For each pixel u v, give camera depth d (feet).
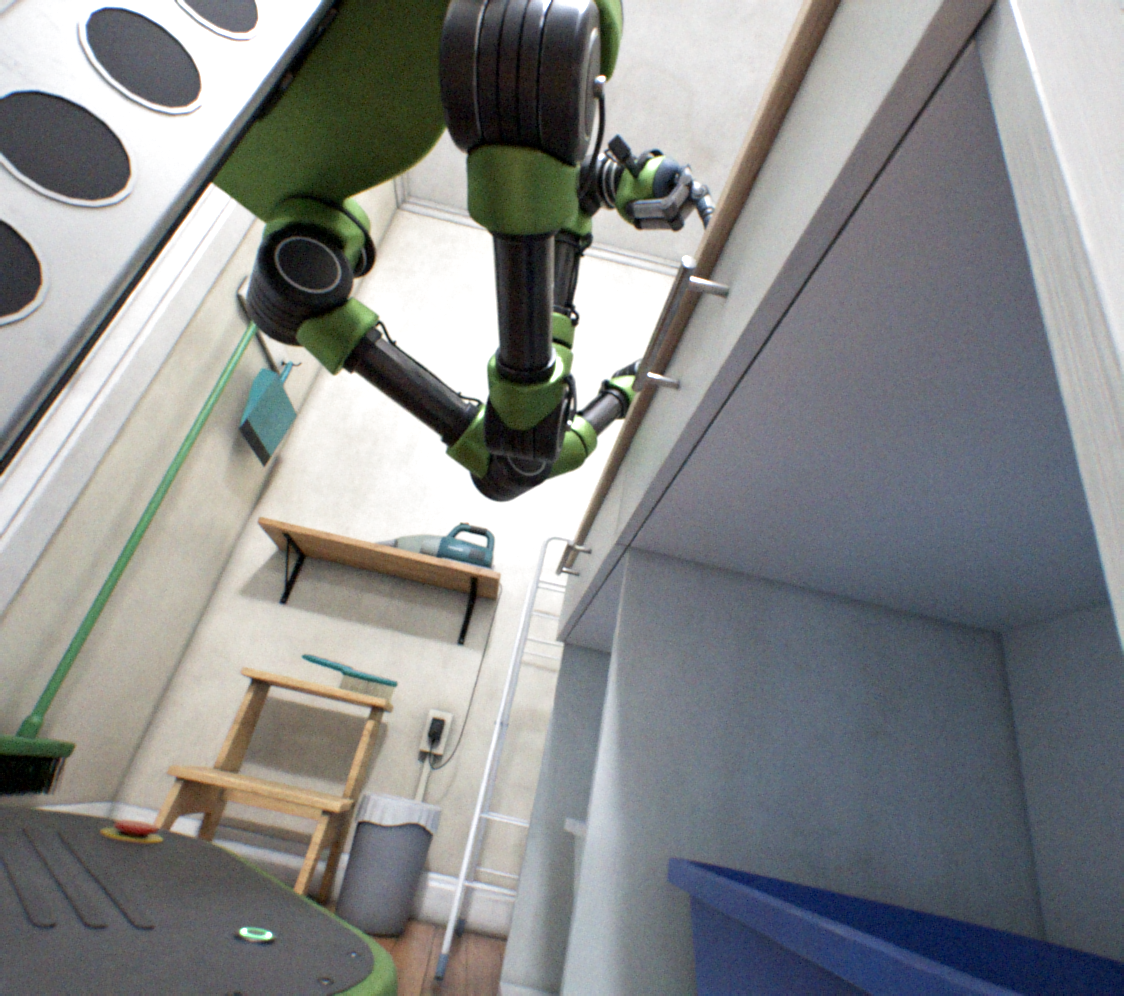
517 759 5.974
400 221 9.024
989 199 0.975
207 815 5.095
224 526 6.227
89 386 4.089
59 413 3.975
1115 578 0.440
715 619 2.429
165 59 1.288
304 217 2.528
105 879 1.201
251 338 5.528
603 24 1.685
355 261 2.830
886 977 0.769
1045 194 0.602
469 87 1.551
